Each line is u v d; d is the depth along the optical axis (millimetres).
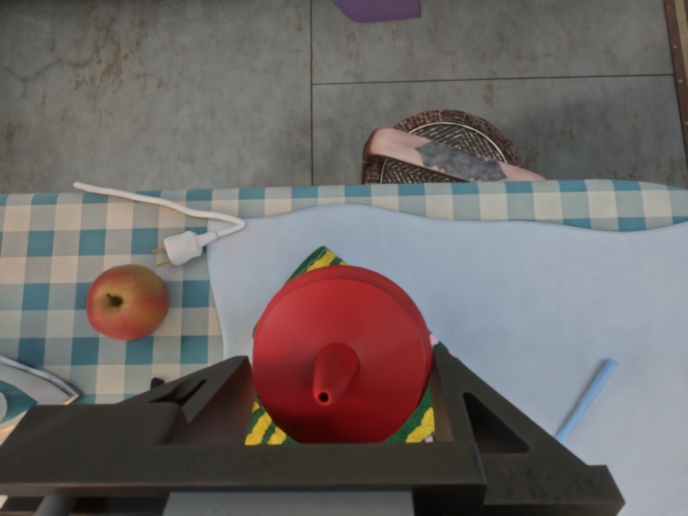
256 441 321
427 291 356
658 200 363
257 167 1298
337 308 105
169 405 77
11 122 1339
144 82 1347
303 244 364
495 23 1347
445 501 65
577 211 364
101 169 1309
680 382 341
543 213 364
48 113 1340
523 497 82
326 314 105
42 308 363
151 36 1370
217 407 97
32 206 376
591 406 340
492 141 887
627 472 332
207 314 359
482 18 1350
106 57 1363
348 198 370
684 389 340
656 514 327
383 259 361
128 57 1361
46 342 359
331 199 370
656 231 358
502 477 86
